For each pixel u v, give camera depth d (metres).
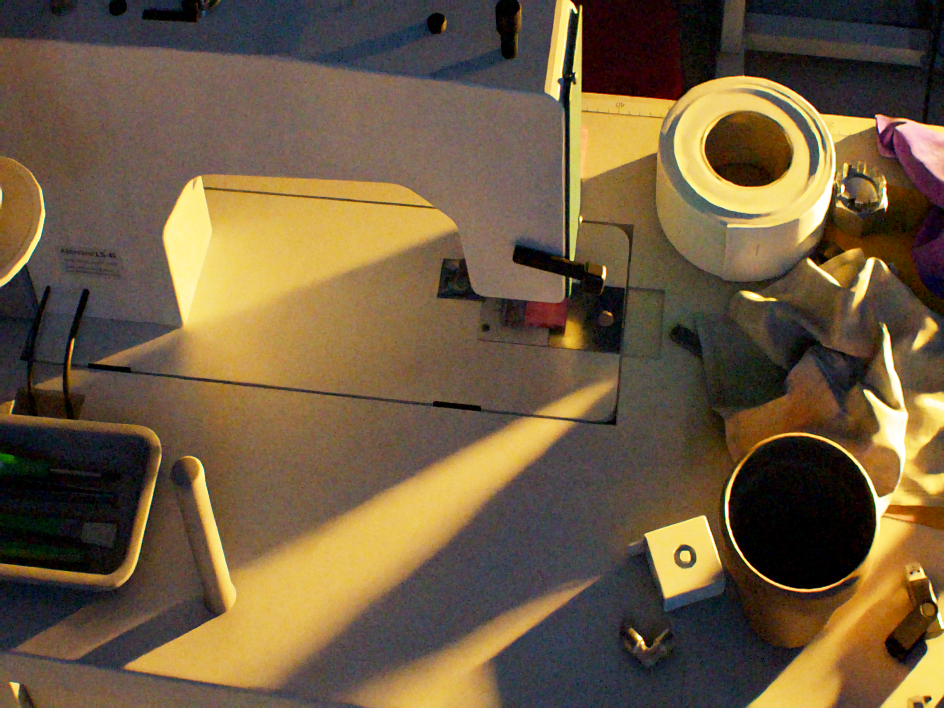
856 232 1.272
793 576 1.091
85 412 1.212
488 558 1.120
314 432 1.191
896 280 1.196
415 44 1.058
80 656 1.088
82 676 1.095
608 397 1.197
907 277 1.251
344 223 1.314
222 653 1.085
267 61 1.051
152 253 1.201
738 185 1.318
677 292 1.253
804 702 1.042
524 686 1.061
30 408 1.249
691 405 1.189
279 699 1.067
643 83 1.803
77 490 1.155
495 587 1.106
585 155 1.346
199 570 1.074
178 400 1.215
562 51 1.062
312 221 1.317
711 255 1.248
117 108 1.102
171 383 1.225
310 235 1.308
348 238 1.304
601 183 1.326
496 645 1.080
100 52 1.067
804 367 1.170
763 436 1.166
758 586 0.986
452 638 1.085
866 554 0.988
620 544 1.122
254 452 1.183
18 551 1.124
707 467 1.156
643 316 1.245
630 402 1.193
